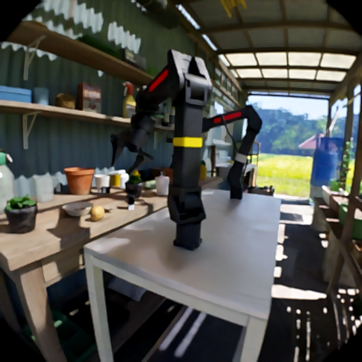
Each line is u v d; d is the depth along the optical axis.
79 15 0.986
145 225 0.590
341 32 1.714
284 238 2.389
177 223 0.441
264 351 0.947
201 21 2.073
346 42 1.882
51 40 0.755
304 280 1.562
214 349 0.676
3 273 0.812
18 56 0.765
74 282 1.186
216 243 0.493
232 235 0.542
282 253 2.023
